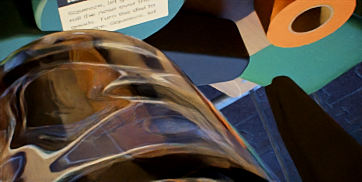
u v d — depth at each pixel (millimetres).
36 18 418
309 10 551
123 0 425
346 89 2841
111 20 435
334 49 947
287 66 945
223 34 519
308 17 549
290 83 99
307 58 944
